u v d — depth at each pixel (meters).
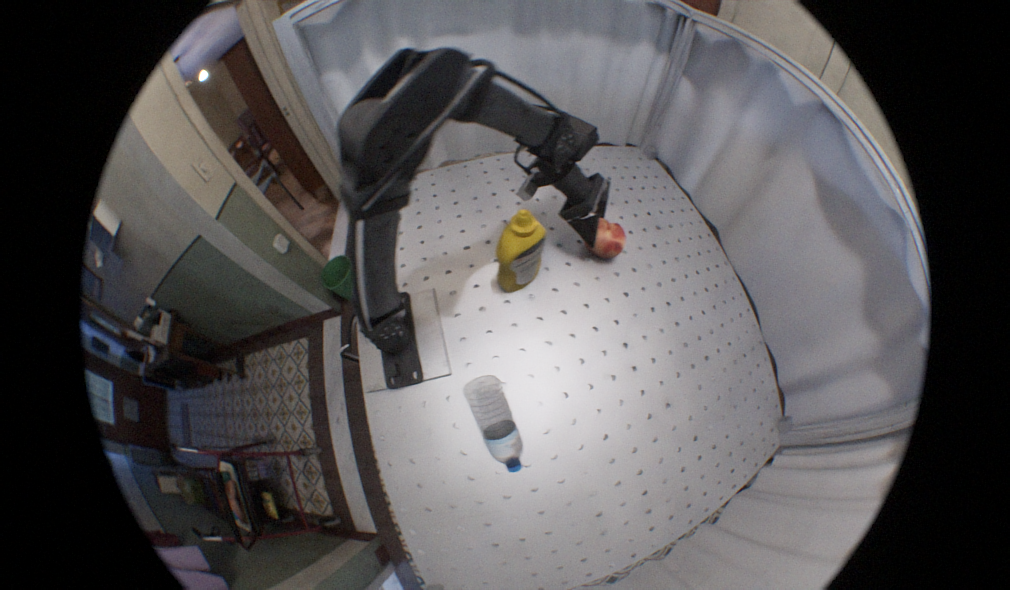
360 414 1.156
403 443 0.395
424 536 0.323
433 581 0.277
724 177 0.455
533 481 0.370
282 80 0.618
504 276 0.455
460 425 0.409
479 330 0.473
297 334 1.325
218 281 0.664
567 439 0.397
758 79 0.173
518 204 0.601
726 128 0.369
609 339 0.462
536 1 0.245
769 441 0.338
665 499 0.333
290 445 1.047
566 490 0.361
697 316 0.475
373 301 0.286
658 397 0.416
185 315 0.663
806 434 0.235
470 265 0.530
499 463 0.384
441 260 0.532
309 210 1.764
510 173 0.636
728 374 0.420
